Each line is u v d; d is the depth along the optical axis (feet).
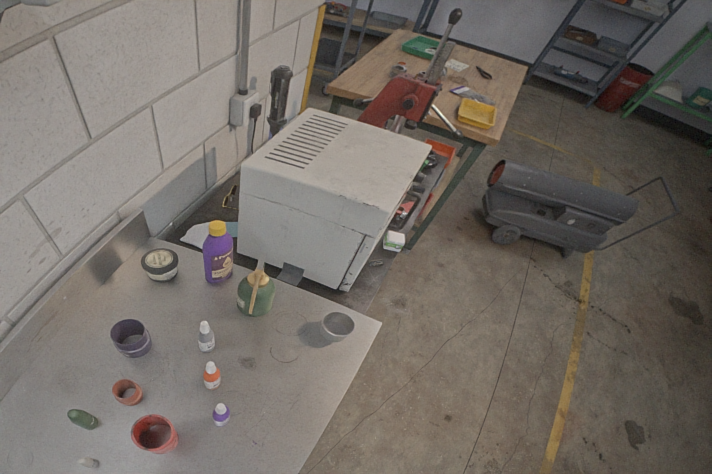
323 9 2.816
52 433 2.360
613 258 6.683
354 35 10.129
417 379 5.594
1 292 2.049
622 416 5.430
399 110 2.937
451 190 4.768
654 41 7.413
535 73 8.877
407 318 5.954
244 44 2.230
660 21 6.448
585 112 8.938
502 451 5.224
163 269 2.553
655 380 5.681
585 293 6.300
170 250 2.613
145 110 2.037
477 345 5.820
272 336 2.595
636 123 8.938
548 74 8.802
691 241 7.048
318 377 2.501
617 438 5.296
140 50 1.668
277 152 2.139
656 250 6.856
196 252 2.841
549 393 5.554
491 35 9.213
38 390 2.456
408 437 5.294
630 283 6.457
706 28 6.581
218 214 3.327
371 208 1.999
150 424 2.292
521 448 5.240
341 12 9.395
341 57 7.197
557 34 7.722
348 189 2.023
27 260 2.078
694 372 5.761
